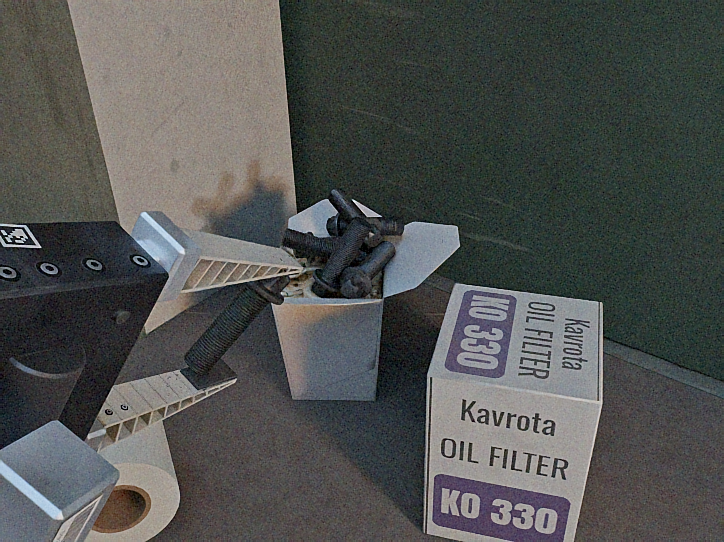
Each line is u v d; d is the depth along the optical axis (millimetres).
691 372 660
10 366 237
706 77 538
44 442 193
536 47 608
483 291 514
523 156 663
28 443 190
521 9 601
